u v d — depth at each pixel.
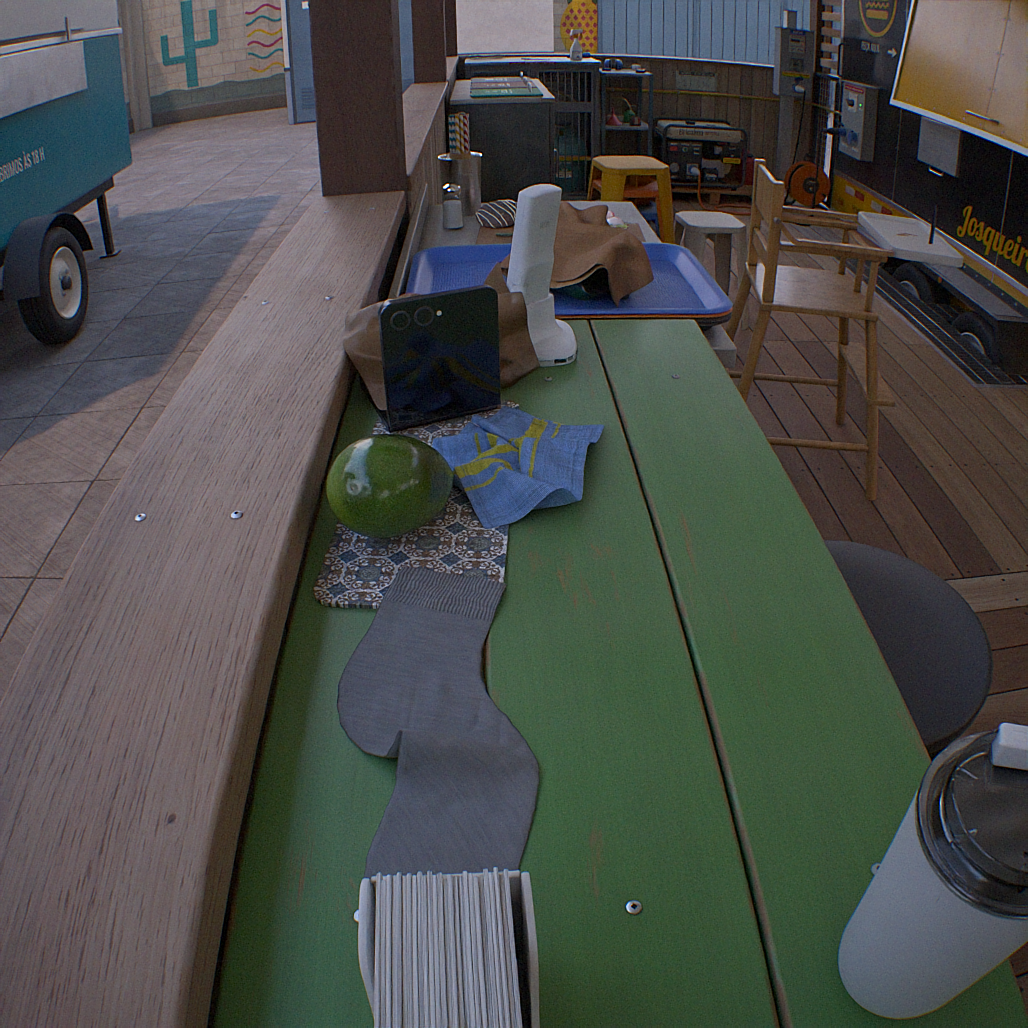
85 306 3.630
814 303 2.069
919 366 3.066
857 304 2.077
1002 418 2.700
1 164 2.943
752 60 11.214
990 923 0.203
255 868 0.368
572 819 0.396
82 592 0.472
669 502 0.631
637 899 0.353
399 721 0.451
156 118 11.414
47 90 3.243
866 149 4.477
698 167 5.116
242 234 4.876
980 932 0.208
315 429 0.638
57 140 3.494
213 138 9.180
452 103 3.231
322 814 0.399
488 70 4.717
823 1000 0.295
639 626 0.517
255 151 7.817
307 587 0.555
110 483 2.438
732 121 5.398
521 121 3.292
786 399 2.805
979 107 2.973
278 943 0.332
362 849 0.381
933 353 3.185
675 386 0.798
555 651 0.500
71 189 3.734
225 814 0.349
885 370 3.024
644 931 0.338
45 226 3.126
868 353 2.080
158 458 0.608
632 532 0.600
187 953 0.278
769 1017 0.292
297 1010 0.302
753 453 0.690
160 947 0.278
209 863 0.320
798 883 0.352
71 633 0.440
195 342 3.379
